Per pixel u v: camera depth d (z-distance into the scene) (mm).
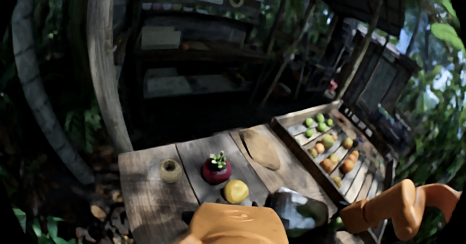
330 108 1086
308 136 737
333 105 1089
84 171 617
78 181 596
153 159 416
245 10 1763
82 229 372
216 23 1769
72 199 463
